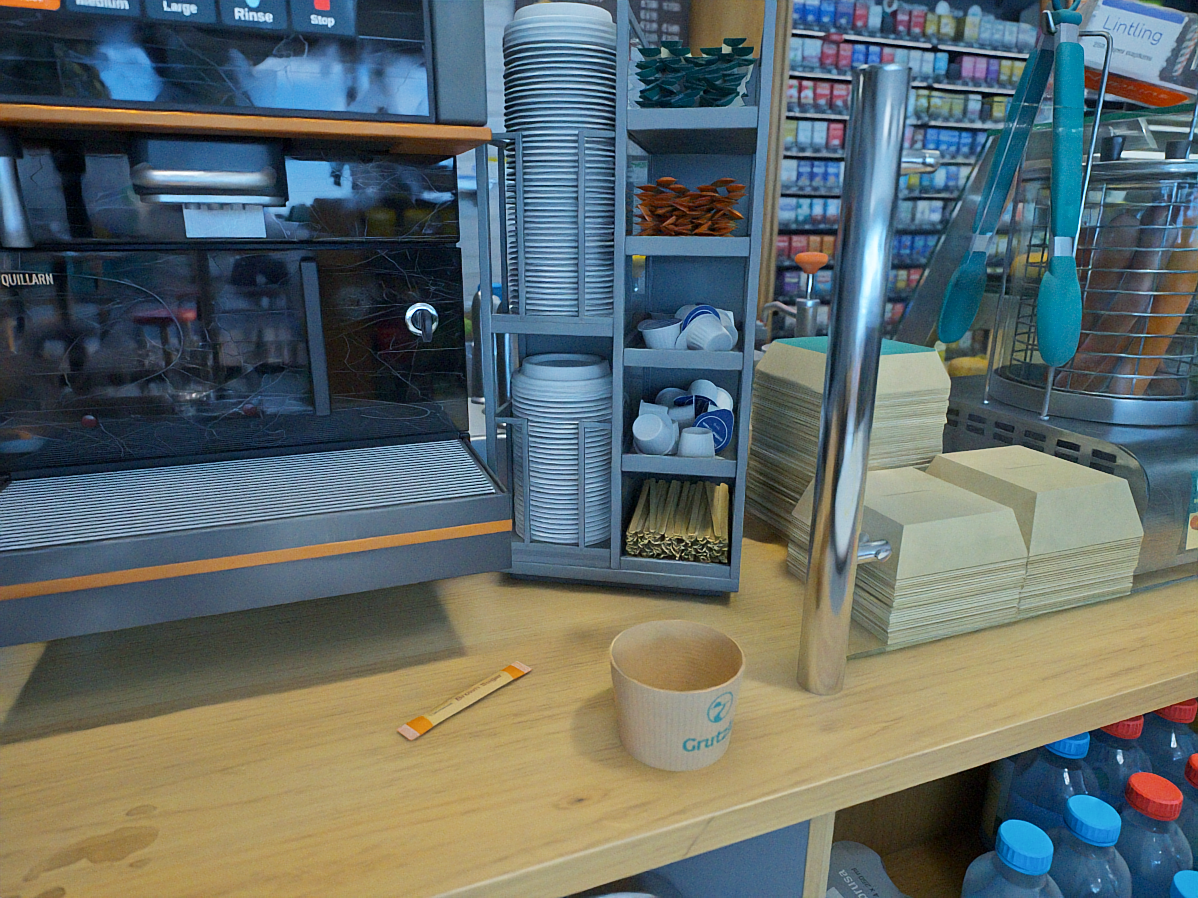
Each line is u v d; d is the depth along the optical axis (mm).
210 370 566
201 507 487
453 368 631
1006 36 2991
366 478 546
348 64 449
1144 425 734
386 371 612
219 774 444
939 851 794
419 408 630
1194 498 675
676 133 568
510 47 571
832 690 520
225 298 557
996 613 619
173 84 421
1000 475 657
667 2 2965
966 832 819
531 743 472
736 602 649
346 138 473
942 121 2983
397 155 572
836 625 505
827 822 482
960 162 3215
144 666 551
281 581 476
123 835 399
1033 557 613
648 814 415
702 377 799
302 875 375
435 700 513
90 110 408
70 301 523
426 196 587
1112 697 523
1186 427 730
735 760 458
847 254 443
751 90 714
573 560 653
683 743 440
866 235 434
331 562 484
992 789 768
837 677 519
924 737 479
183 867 380
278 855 387
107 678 536
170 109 425
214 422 577
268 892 366
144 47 412
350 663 556
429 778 441
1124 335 729
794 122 2766
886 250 438
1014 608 622
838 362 460
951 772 481
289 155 547
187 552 451
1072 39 674
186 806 419
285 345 580
